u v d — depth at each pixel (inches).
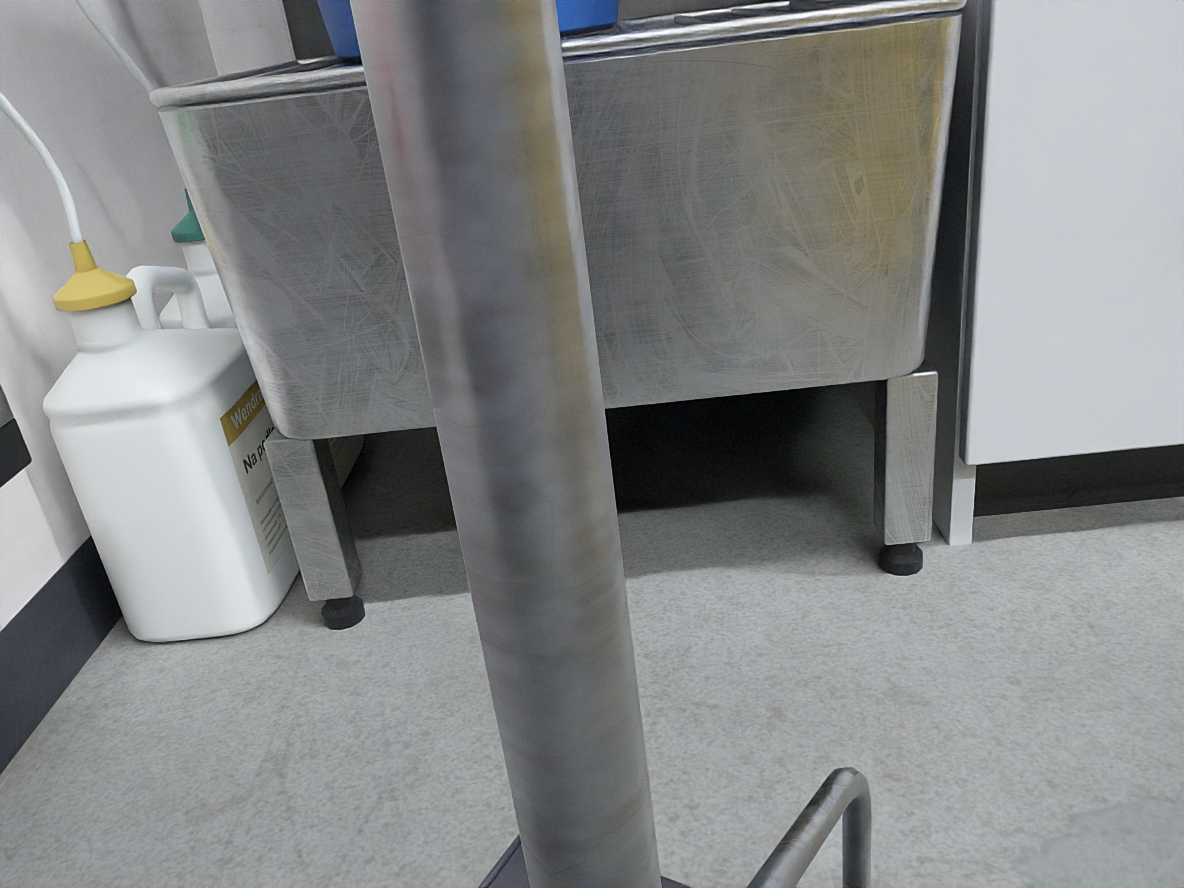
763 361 25.66
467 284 3.95
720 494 35.14
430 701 26.37
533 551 4.48
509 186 3.80
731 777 22.62
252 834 22.69
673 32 21.92
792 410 41.16
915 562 29.07
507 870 15.14
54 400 26.76
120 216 34.85
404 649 28.68
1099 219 25.21
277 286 24.53
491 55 3.59
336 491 28.84
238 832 22.80
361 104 22.43
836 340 25.39
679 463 37.80
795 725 23.95
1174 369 27.04
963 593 28.09
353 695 26.98
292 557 32.51
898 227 23.96
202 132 22.70
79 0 28.59
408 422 26.43
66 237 31.32
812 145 22.98
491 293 3.95
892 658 25.83
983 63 23.90
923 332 25.85
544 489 4.37
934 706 24.00
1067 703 23.58
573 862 5.37
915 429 27.03
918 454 27.37
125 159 35.62
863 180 23.39
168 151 39.14
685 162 23.14
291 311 24.85
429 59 3.57
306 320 24.97
